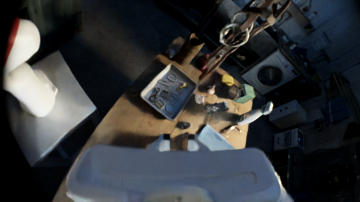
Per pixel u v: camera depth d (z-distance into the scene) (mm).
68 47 1057
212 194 97
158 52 1758
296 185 1456
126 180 93
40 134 305
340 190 1112
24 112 275
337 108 1480
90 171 85
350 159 1241
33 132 286
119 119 526
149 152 130
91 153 103
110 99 1175
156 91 680
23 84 205
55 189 548
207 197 88
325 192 1242
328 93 2107
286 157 1962
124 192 72
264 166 132
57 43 964
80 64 1097
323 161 1534
